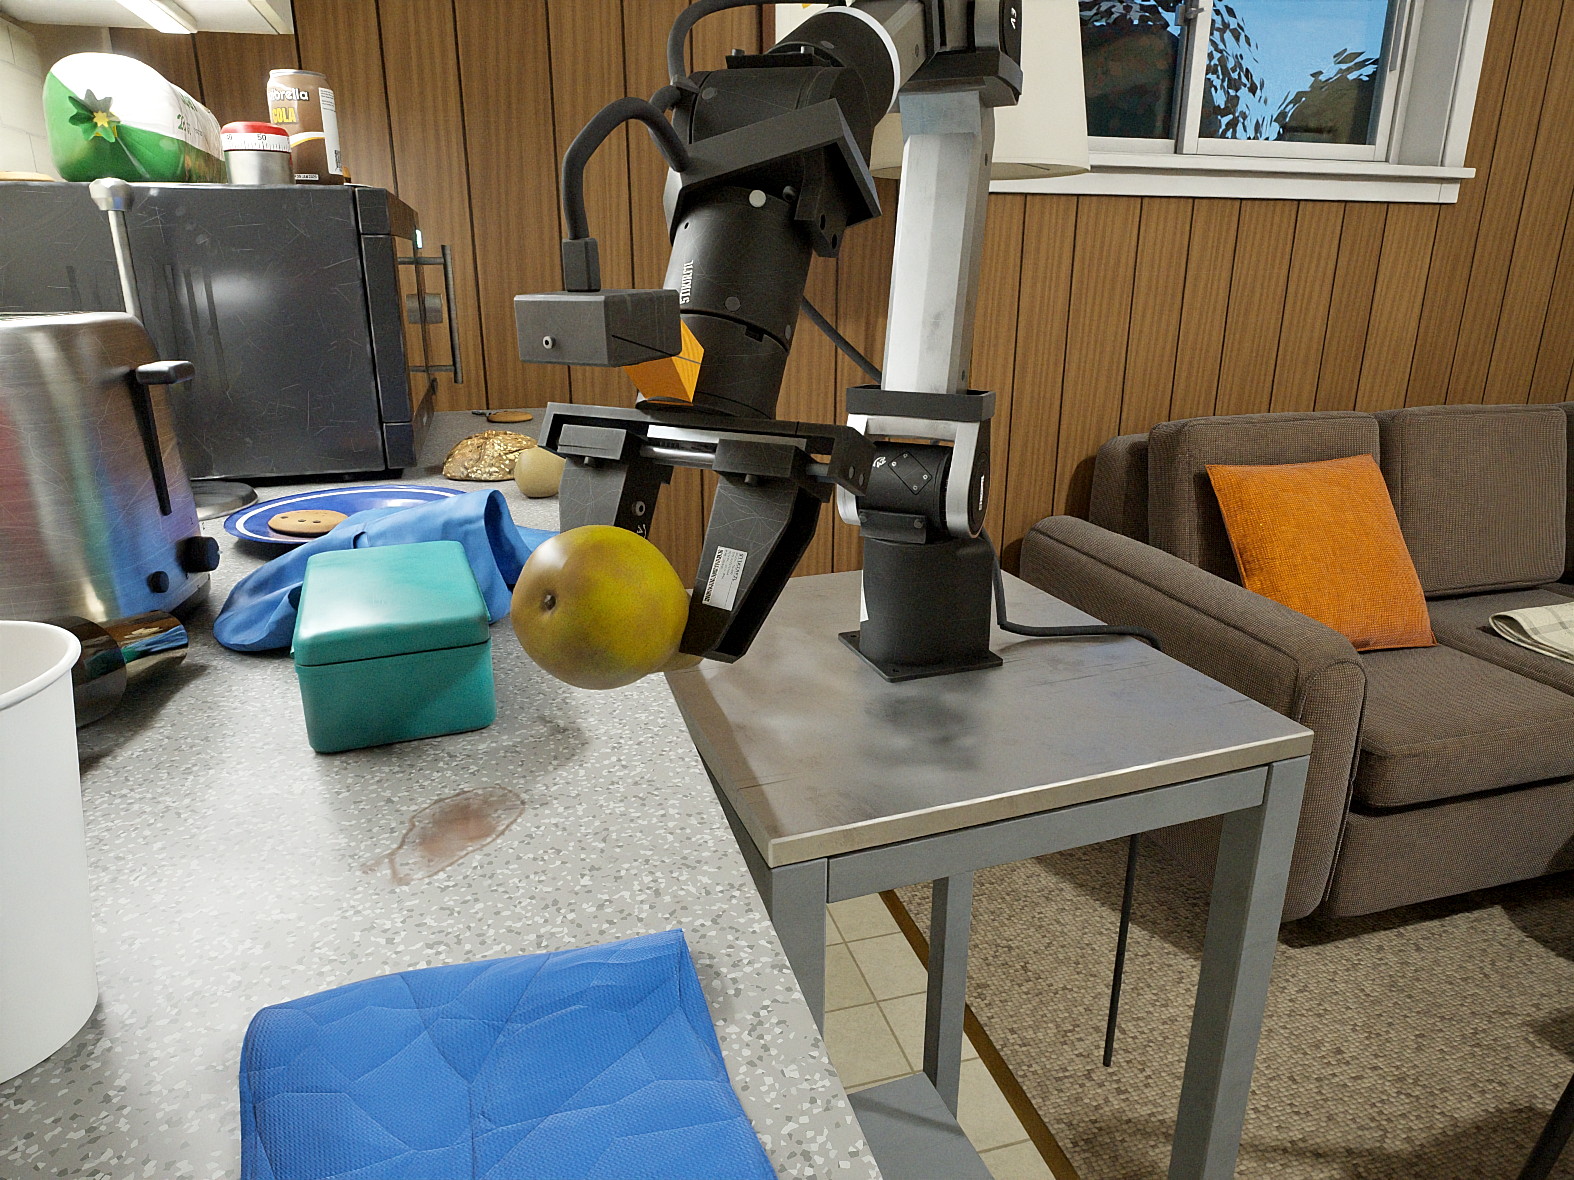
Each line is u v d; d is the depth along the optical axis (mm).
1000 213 2039
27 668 304
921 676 677
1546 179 2387
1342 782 1505
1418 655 1871
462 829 403
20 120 1205
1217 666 1587
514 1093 272
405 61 1677
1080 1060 1474
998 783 541
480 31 1694
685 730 489
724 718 618
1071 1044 1504
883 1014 1566
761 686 665
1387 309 2370
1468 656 1868
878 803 521
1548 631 1916
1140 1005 1583
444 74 1698
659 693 531
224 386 968
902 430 665
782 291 402
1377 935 1745
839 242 424
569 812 416
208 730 489
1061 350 2167
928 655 686
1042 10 1532
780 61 417
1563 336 2544
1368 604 1828
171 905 355
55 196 887
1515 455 2144
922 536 664
